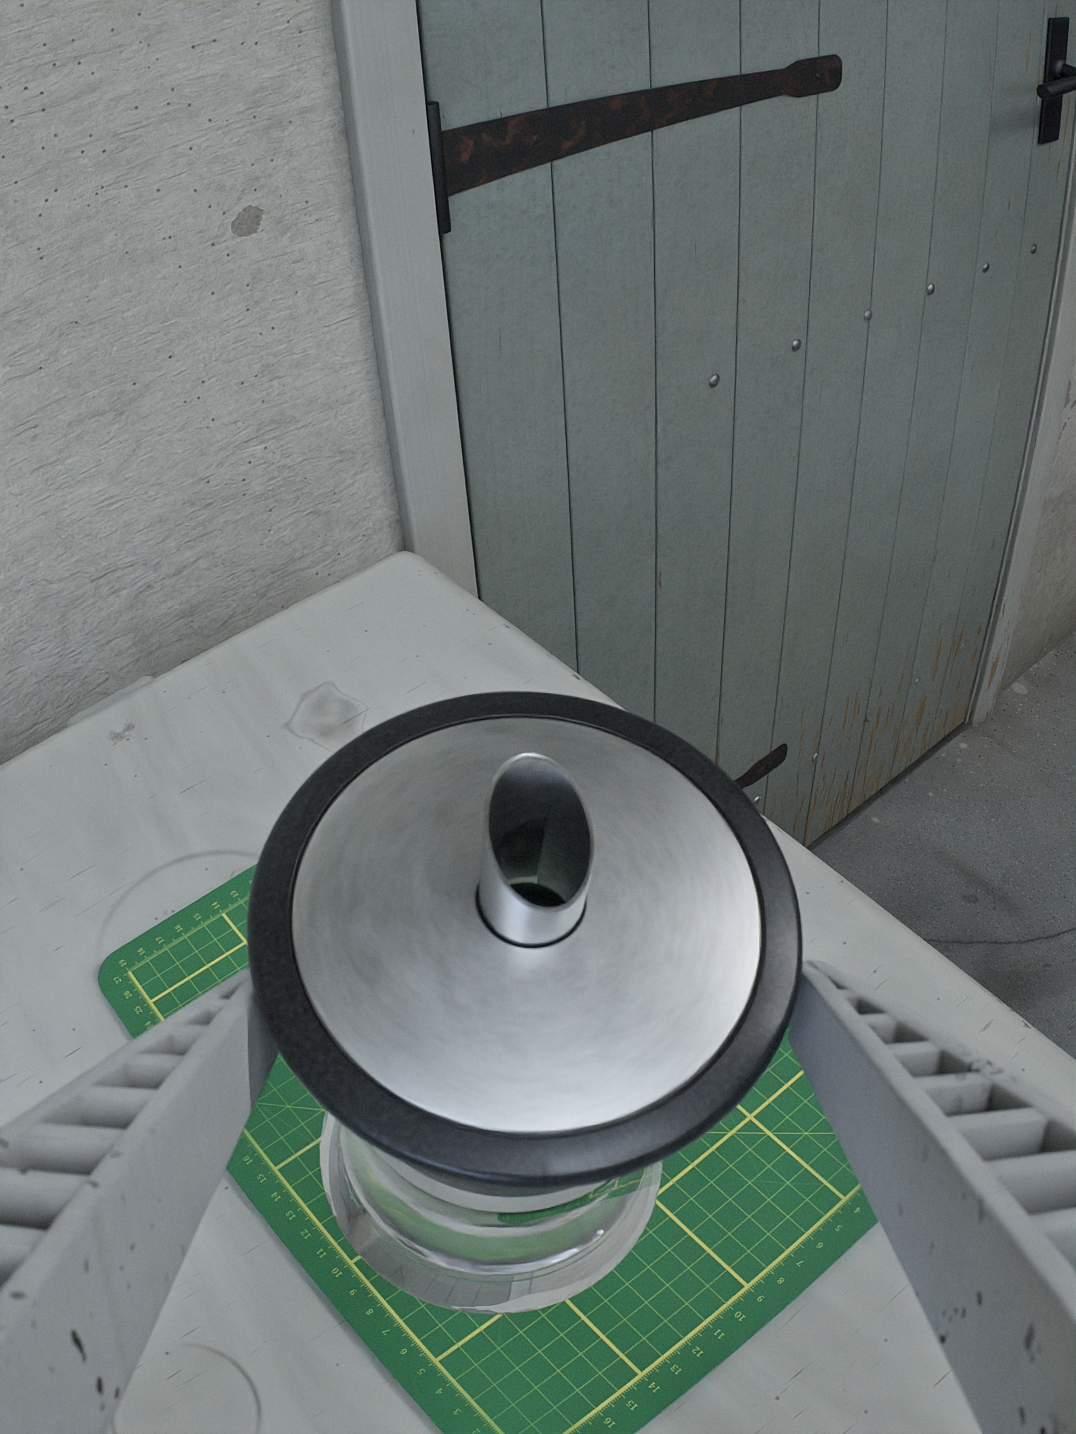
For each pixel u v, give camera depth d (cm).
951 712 172.3
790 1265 40.0
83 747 61.3
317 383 73.8
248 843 56.1
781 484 112.6
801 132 87.6
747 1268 40.1
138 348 64.4
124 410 66.1
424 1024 14.2
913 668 154.9
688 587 111.9
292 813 16.0
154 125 56.8
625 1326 38.8
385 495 82.6
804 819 157.4
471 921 14.9
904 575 139.1
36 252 56.8
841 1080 13.4
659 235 84.9
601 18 70.1
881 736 159.6
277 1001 14.5
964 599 154.3
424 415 78.9
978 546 148.7
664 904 15.2
